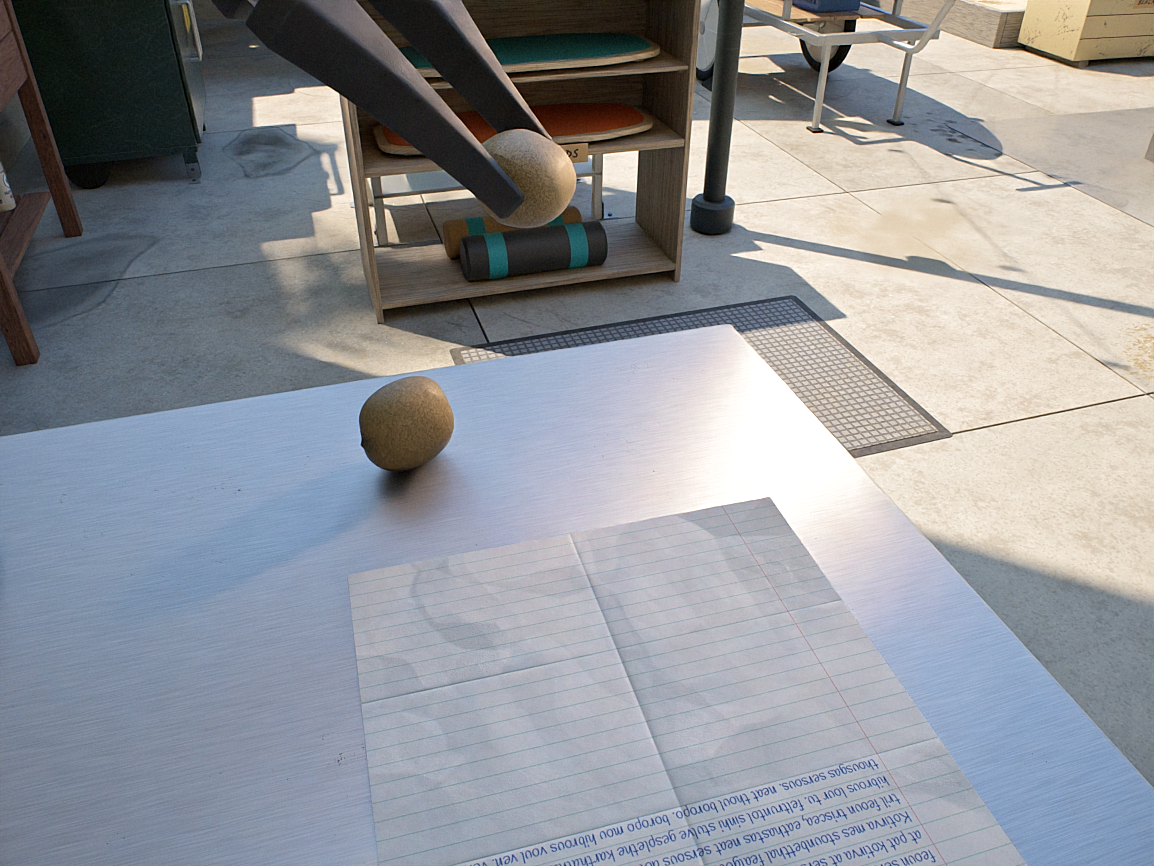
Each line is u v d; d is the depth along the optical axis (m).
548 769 0.327
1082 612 1.567
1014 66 4.770
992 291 2.581
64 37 2.914
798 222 2.983
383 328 2.383
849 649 0.373
